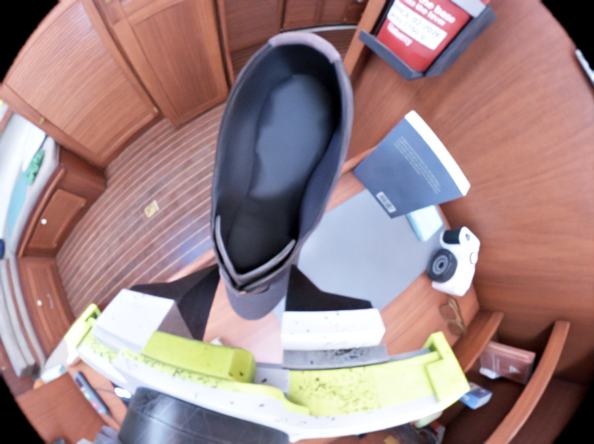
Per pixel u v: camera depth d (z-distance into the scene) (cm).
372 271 33.0
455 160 27.6
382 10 15.5
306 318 7.2
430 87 22.7
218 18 54.5
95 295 88.5
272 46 5.1
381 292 32.7
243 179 14.4
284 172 14.1
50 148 41.0
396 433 17.0
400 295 33.6
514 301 24.3
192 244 105.0
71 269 85.6
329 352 6.7
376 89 32.9
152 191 104.6
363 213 33.9
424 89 24.0
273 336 30.0
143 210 102.5
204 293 10.6
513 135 14.4
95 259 92.1
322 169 12.7
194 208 107.5
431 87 22.5
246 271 20.6
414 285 34.2
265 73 8.4
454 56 13.7
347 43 143.4
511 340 25.9
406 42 14.0
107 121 71.1
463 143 24.0
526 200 16.8
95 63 33.8
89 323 5.8
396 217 32.7
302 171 13.8
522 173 15.8
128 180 102.6
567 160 6.8
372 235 33.7
